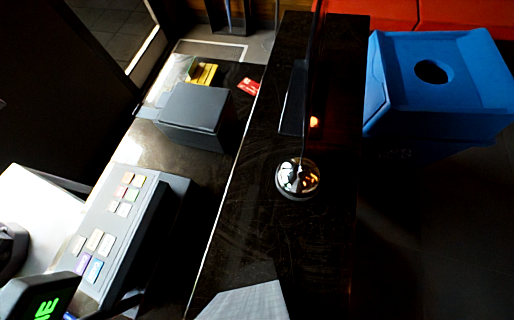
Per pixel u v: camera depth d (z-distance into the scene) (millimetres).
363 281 1189
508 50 1416
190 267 501
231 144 631
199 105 520
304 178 310
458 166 1401
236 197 358
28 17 1064
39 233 682
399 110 689
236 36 2205
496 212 1264
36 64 1137
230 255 321
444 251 1209
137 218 491
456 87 724
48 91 1219
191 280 489
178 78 774
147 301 435
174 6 2113
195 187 550
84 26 1382
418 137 783
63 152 1376
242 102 694
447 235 1240
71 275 253
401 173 1186
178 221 495
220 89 535
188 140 590
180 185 513
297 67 458
